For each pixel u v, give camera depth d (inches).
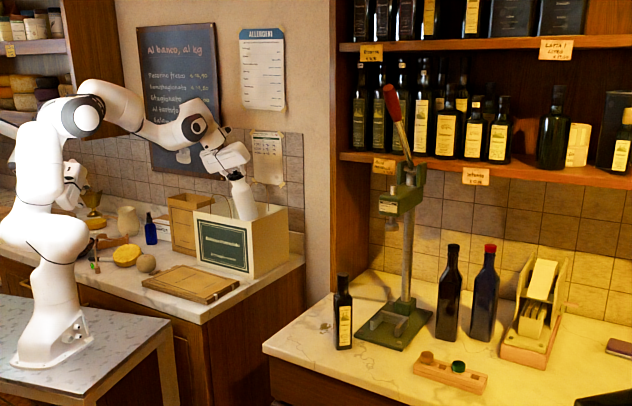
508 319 59.20
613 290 57.21
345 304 51.46
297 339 55.25
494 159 52.48
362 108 59.11
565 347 53.32
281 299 76.07
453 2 58.13
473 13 50.24
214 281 67.89
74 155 105.70
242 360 69.90
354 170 65.30
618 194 54.41
